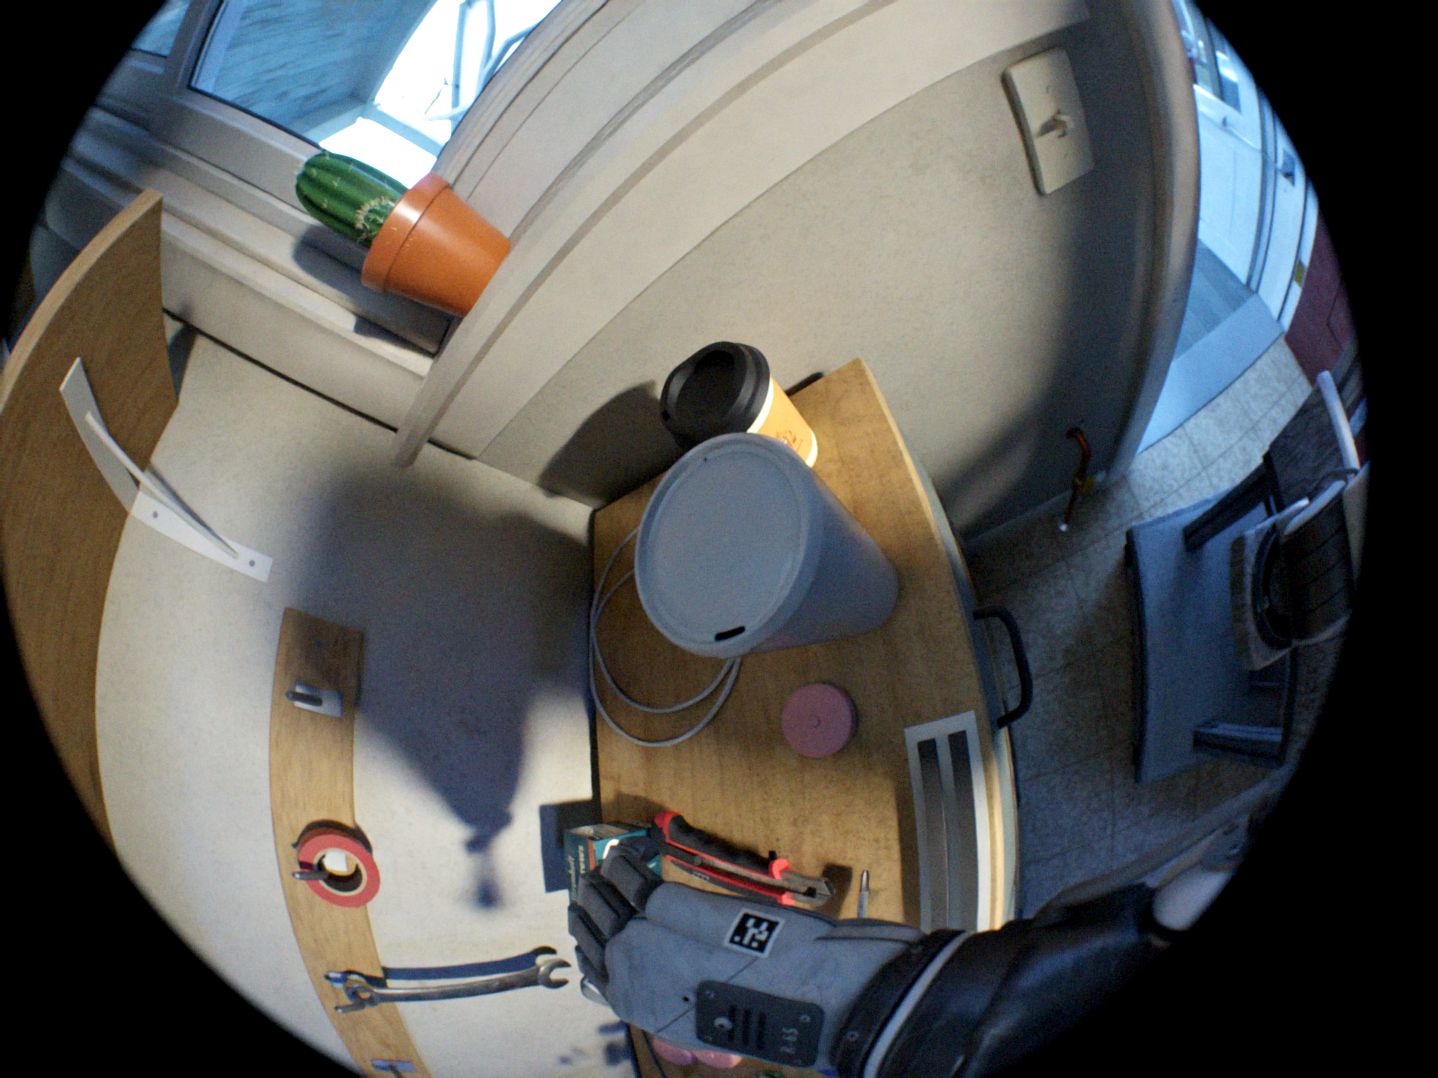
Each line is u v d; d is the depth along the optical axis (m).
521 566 0.421
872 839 0.171
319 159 0.143
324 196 0.155
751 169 0.201
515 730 0.326
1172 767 0.228
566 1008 0.147
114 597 0.085
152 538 0.135
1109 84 0.097
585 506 0.531
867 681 0.226
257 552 0.216
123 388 0.091
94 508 0.069
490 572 0.390
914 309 0.308
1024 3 0.074
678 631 0.157
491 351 0.295
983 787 0.145
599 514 0.500
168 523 0.151
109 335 0.062
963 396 0.406
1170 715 0.293
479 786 0.270
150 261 0.079
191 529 0.169
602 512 0.497
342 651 0.234
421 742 0.257
